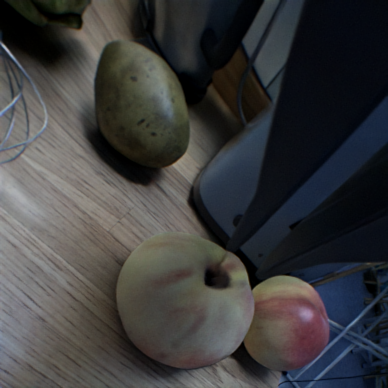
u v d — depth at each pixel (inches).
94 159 7.38
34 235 5.98
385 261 1.99
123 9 9.57
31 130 6.23
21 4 5.81
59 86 7.01
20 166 5.92
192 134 10.89
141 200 8.24
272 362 8.47
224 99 13.77
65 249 6.45
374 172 2.22
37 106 6.45
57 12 6.30
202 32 8.63
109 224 7.36
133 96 5.88
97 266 6.93
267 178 2.09
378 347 59.76
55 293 6.14
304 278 9.99
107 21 8.85
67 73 7.27
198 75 9.89
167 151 6.96
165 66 5.94
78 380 6.16
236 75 12.69
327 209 2.67
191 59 9.29
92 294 6.73
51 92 6.80
